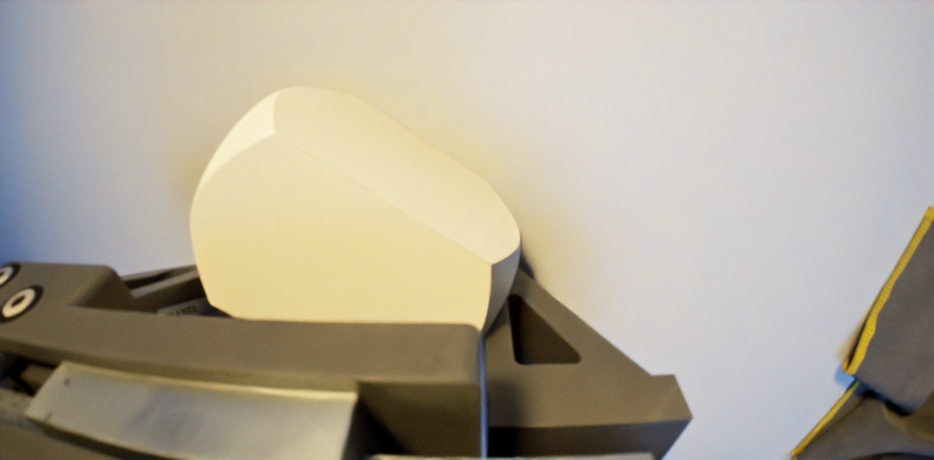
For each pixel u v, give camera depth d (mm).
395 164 65
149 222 101
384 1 73
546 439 54
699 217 92
